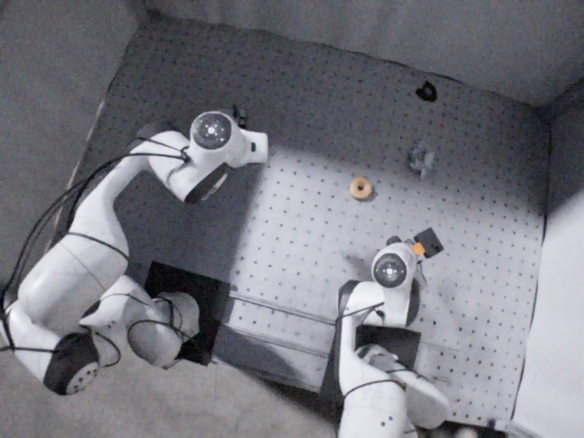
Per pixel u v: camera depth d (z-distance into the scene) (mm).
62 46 1050
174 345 826
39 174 1127
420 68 1388
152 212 1283
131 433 1950
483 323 1209
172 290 1203
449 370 1178
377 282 708
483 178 1315
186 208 1286
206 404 1993
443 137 1347
